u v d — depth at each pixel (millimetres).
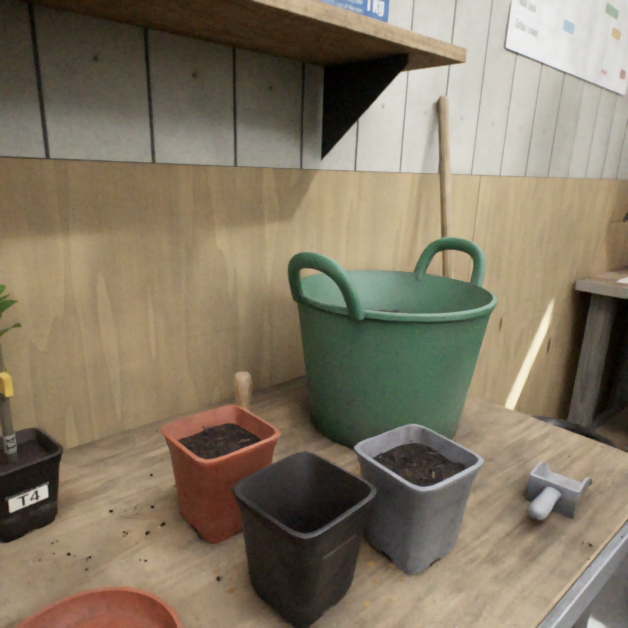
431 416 773
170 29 718
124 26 703
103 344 788
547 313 1875
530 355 1863
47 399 751
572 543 619
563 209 1758
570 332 2068
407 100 1114
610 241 2124
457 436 858
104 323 781
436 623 502
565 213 1776
